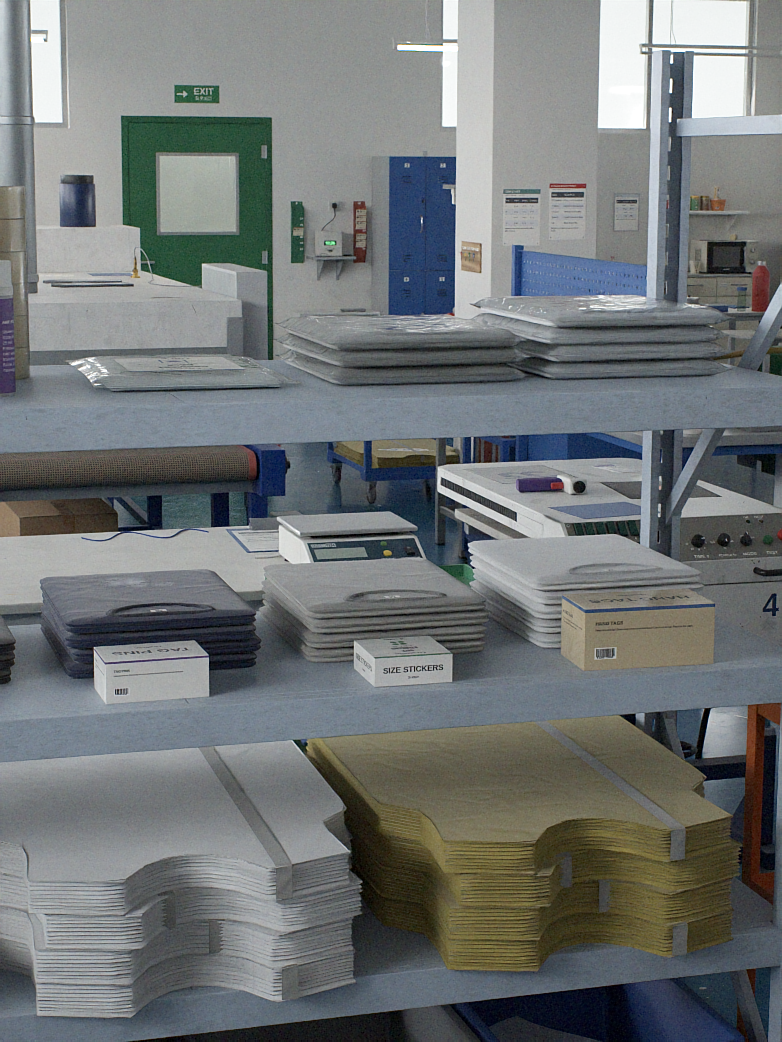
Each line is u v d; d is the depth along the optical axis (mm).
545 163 10983
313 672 3118
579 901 3187
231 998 3009
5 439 2780
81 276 9181
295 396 2939
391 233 16269
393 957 3137
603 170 17238
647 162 17339
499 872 3058
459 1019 3377
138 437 2831
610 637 3135
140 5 15925
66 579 3353
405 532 5103
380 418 2927
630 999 3723
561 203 11043
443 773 3392
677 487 3658
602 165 17228
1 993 2995
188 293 8044
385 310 16457
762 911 3338
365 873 3344
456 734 3621
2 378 2915
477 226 11164
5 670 3044
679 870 3138
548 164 10989
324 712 2976
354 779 3378
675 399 3053
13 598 4734
